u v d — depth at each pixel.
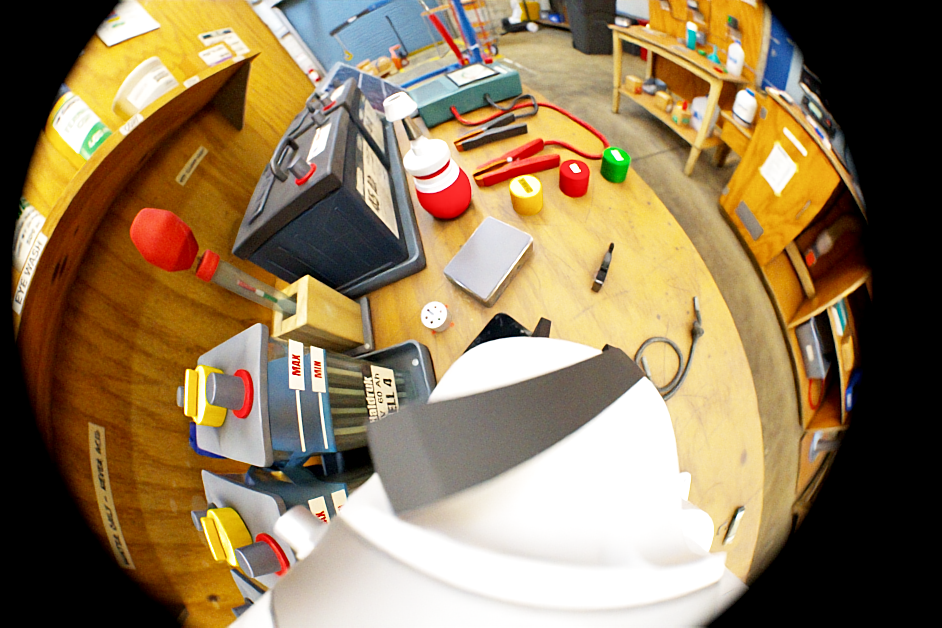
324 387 0.139
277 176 0.224
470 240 0.288
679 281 0.201
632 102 1.399
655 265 0.220
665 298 0.203
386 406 0.194
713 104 0.491
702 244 0.854
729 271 0.731
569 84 1.752
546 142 0.332
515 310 0.265
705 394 0.144
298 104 0.739
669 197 1.022
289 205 0.207
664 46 0.519
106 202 0.090
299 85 0.771
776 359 0.410
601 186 0.283
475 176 0.351
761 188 0.418
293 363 0.123
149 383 0.147
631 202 0.258
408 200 0.365
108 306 0.109
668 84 0.930
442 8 2.263
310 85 0.880
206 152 0.316
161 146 0.199
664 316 0.197
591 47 1.829
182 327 0.230
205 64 0.176
